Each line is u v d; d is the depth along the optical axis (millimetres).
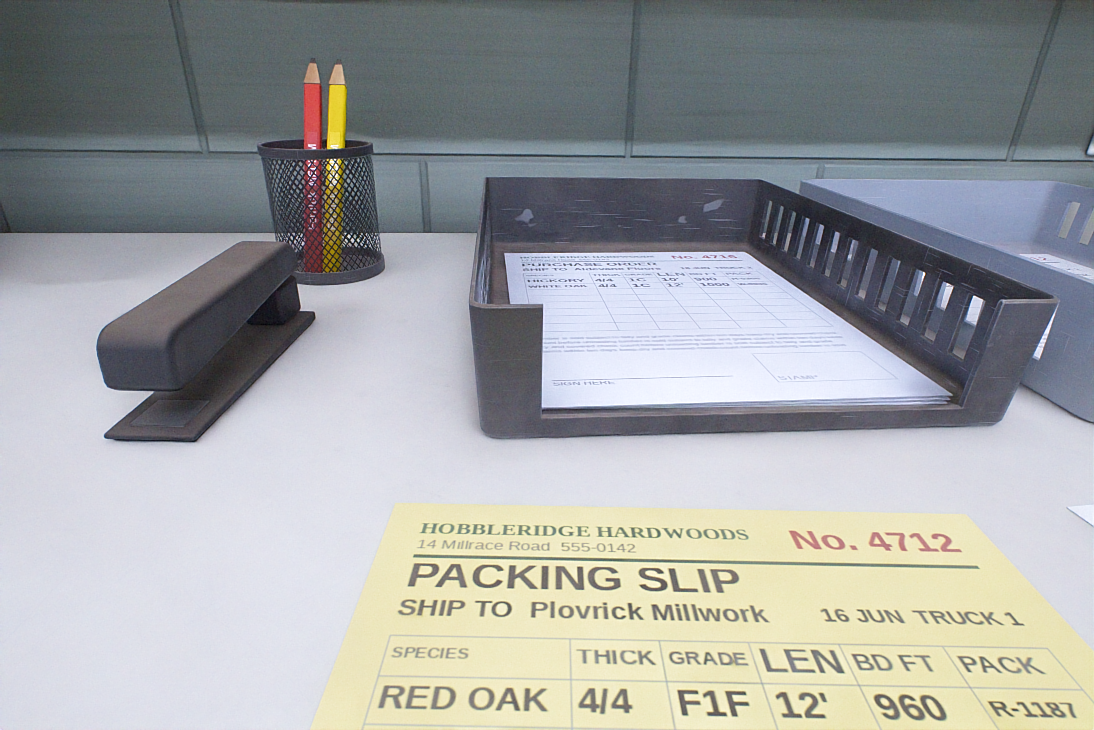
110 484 243
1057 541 223
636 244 585
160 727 154
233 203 611
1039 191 597
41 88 556
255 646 176
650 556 211
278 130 586
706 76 595
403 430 284
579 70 584
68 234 600
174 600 191
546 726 155
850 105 617
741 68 594
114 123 573
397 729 154
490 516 229
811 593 197
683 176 634
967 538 223
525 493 243
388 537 217
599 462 263
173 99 568
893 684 168
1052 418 305
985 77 616
